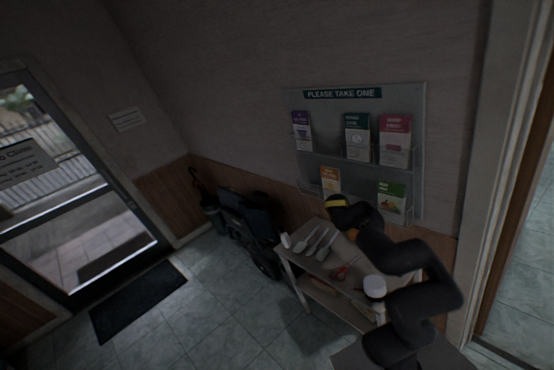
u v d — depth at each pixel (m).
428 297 0.603
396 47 0.760
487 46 0.611
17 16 1.728
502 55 0.602
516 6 0.542
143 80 2.277
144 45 1.924
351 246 1.371
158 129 2.470
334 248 1.389
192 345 1.942
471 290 1.123
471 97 0.707
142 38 1.877
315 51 0.955
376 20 0.753
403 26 0.716
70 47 1.929
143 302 2.411
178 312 2.225
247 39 1.157
